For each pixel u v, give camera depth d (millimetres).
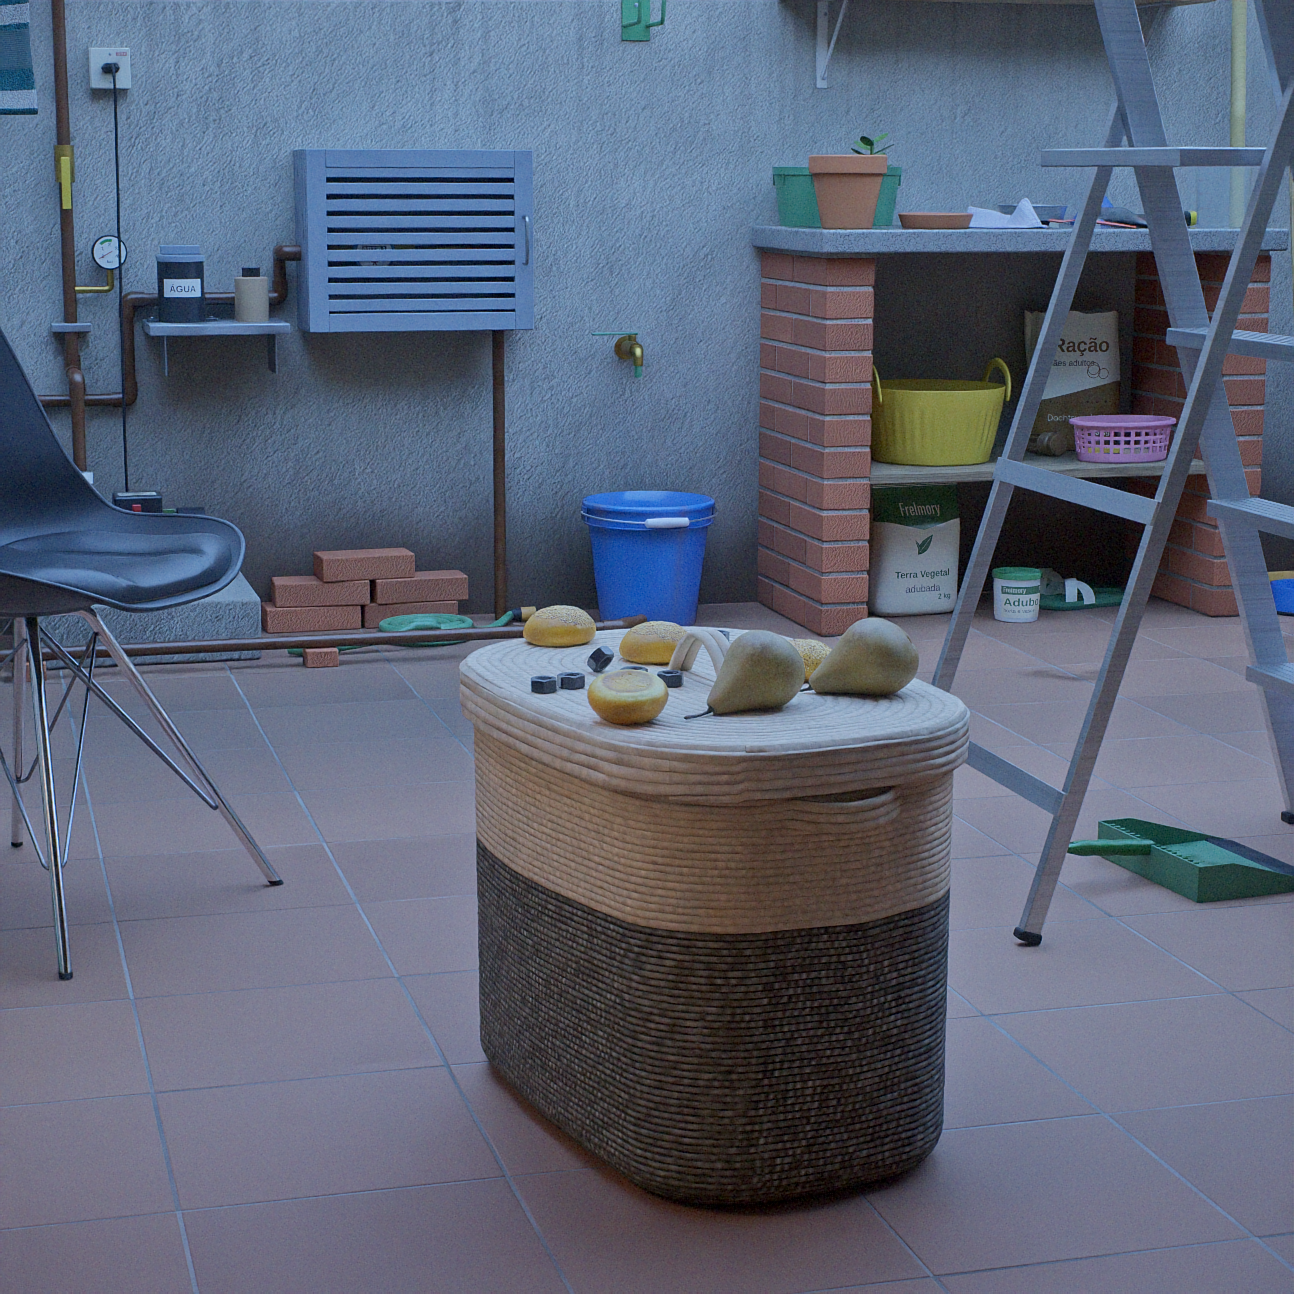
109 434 4922
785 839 2147
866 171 4839
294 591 4969
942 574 5193
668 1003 2180
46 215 4814
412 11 4930
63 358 4872
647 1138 2216
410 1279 2083
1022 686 4491
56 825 2908
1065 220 4946
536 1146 2368
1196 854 3372
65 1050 2621
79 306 4862
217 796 3176
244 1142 2375
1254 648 3480
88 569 2863
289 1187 2270
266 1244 2150
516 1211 2220
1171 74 5386
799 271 4971
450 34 4958
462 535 5151
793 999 2179
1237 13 5316
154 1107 2465
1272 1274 2098
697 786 2120
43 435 3248
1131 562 5531
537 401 5142
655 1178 2217
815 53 5165
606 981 2235
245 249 4927
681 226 5156
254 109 4883
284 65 4883
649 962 2183
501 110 5012
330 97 4917
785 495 5133
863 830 2151
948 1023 2713
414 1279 2083
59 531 3253
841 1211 2222
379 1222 2196
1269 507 3341
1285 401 5603
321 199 4787
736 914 2150
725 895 2147
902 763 2170
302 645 4635
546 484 5179
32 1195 2251
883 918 2206
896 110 5234
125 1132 2399
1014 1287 2073
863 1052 2220
